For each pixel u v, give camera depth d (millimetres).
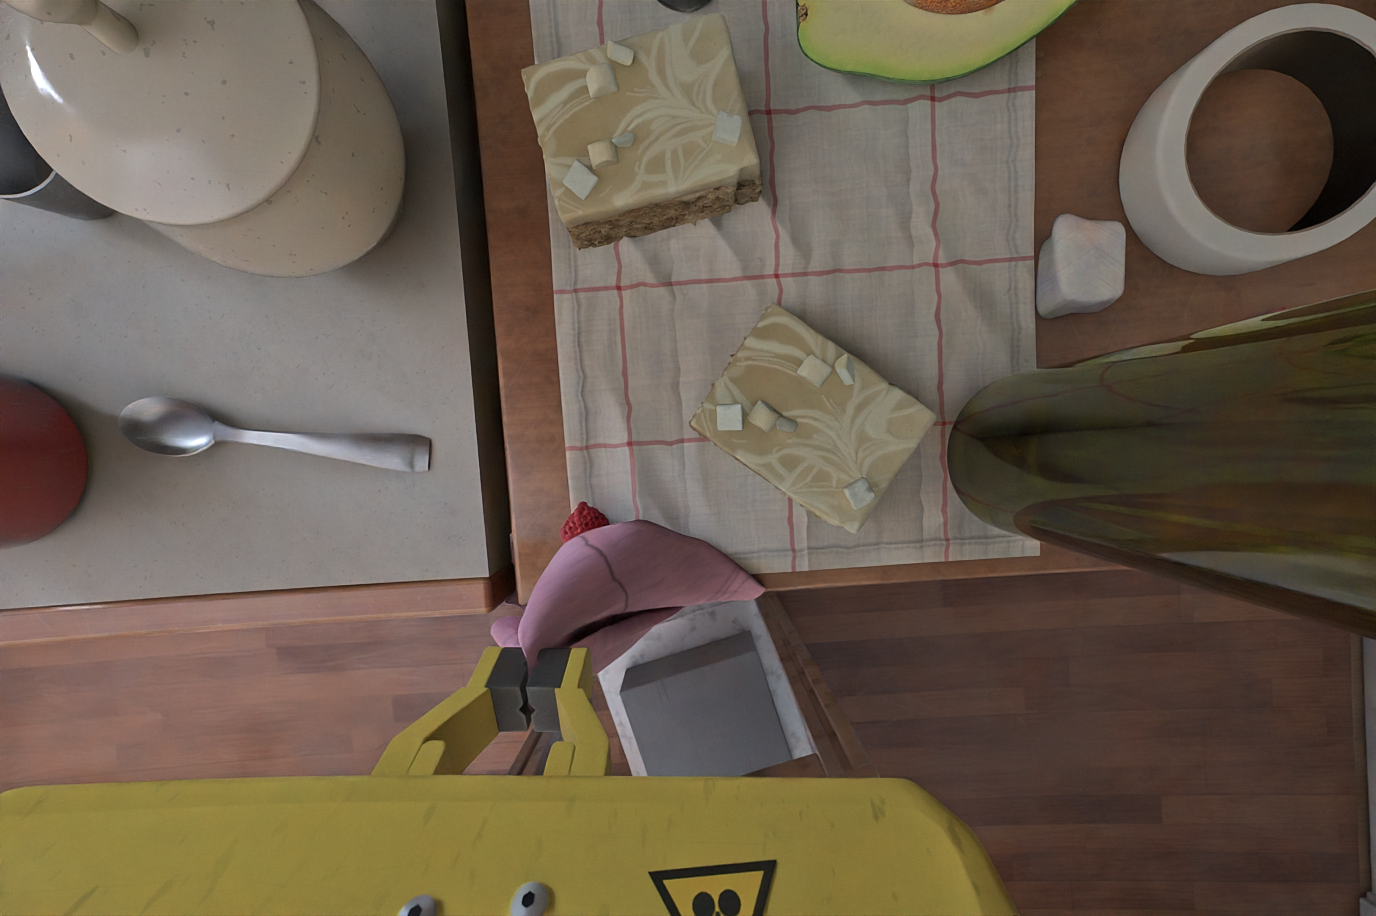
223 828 97
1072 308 219
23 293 236
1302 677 1158
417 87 229
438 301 234
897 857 92
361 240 196
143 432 236
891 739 1177
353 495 240
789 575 239
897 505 236
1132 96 226
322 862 92
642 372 234
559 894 87
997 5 192
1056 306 220
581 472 237
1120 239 211
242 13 153
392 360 236
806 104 226
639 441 236
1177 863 1184
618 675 1022
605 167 194
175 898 88
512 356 235
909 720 1174
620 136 190
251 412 238
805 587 240
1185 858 1183
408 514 240
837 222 229
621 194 194
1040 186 228
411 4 227
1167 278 230
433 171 231
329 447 227
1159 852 1183
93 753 1199
